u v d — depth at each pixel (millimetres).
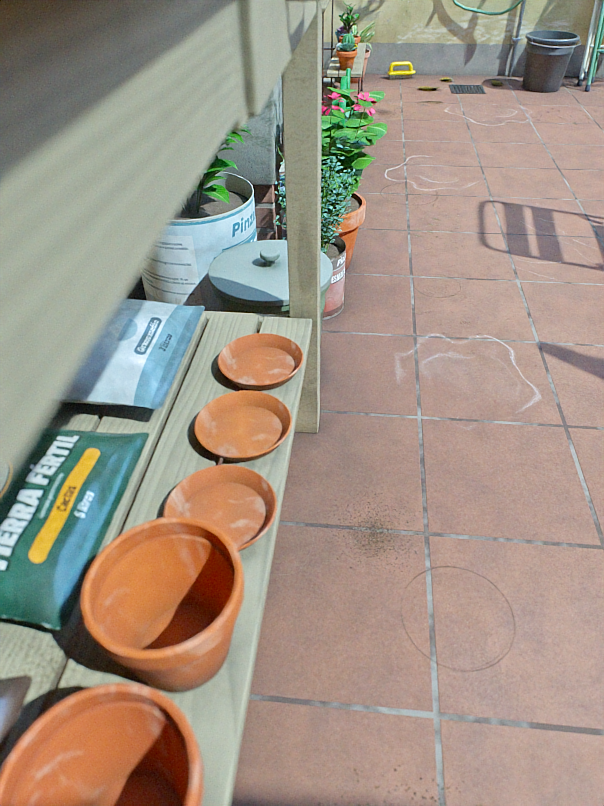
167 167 251
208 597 596
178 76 258
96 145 185
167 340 883
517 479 1115
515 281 1669
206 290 1329
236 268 1185
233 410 841
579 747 770
